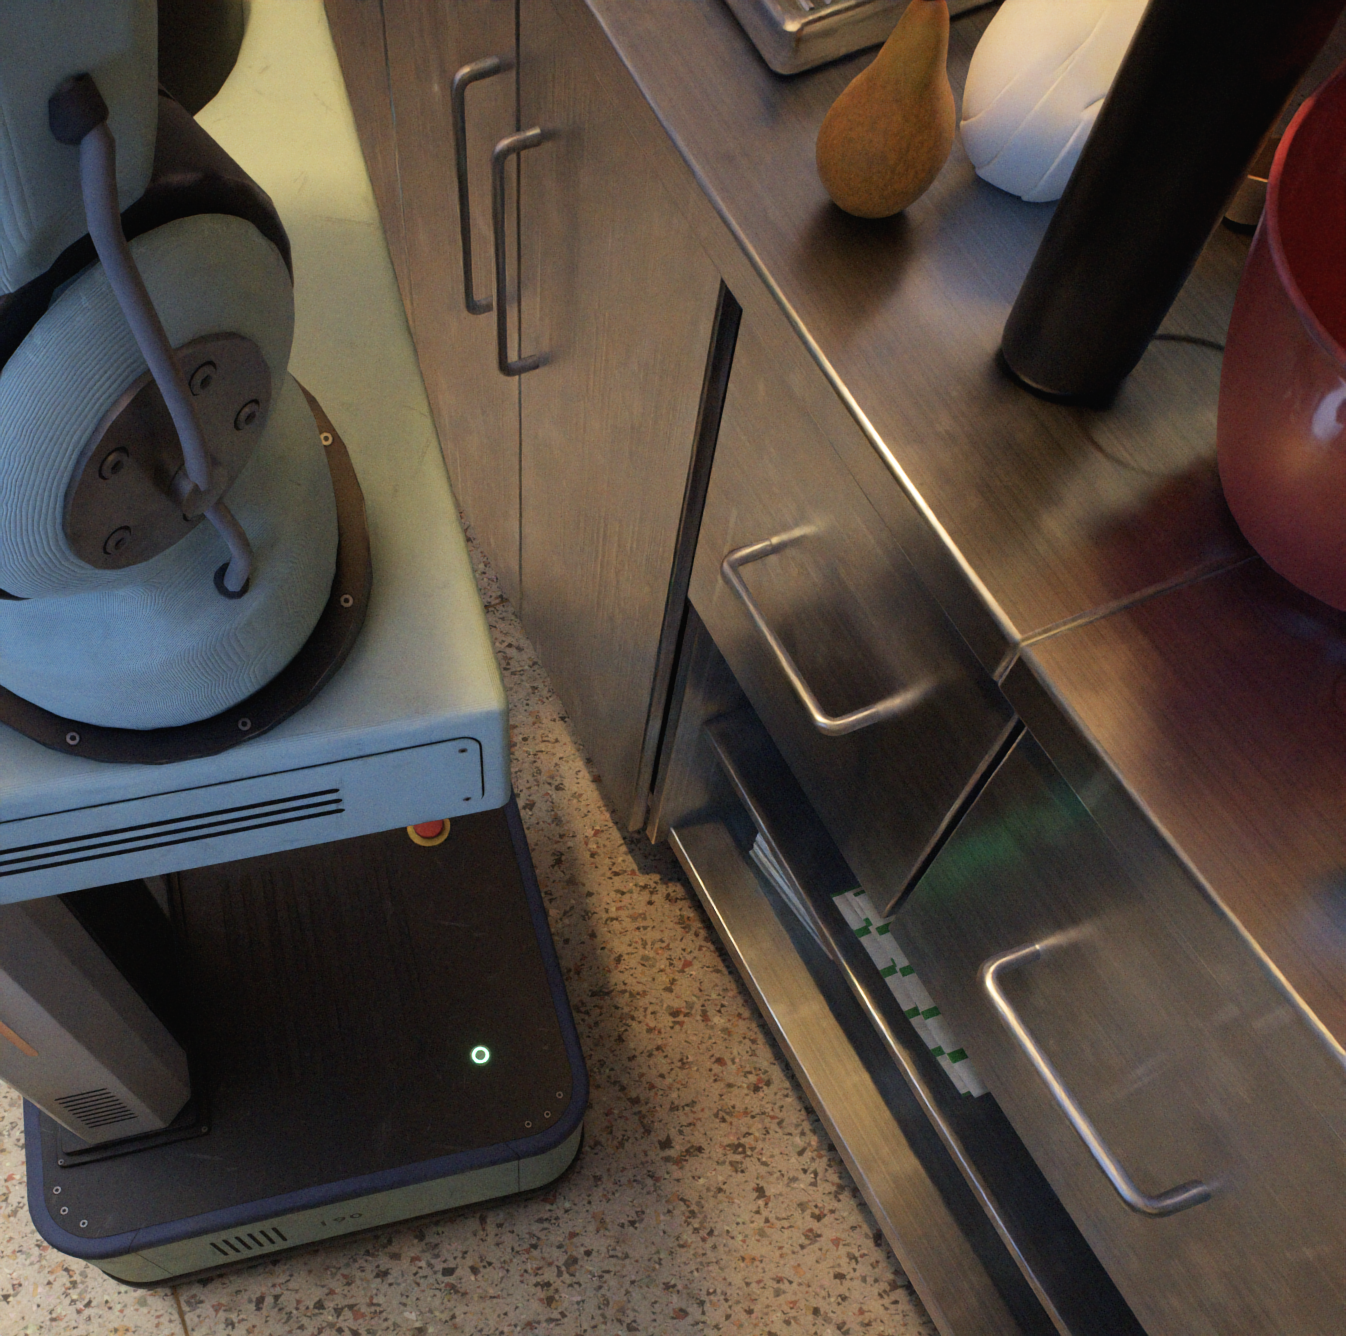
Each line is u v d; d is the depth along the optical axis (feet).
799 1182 4.685
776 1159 4.721
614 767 4.684
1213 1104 2.124
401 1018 4.050
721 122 2.618
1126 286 2.094
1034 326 2.223
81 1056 3.187
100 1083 3.387
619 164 2.928
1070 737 2.056
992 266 2.445
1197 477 2.229
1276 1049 1.901
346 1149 3.876
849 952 3.769
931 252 2.463
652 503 3.413
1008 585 2.144
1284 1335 2.204
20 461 0.892
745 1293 4.521
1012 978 2.546
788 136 2.598
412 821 1.736
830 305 2.415
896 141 2.323
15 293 0.824
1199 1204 2.270
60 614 1.217
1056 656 2.084
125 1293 4.541
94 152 0.749
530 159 3.410
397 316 1.810
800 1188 4.676
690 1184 4.682
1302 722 2.024
